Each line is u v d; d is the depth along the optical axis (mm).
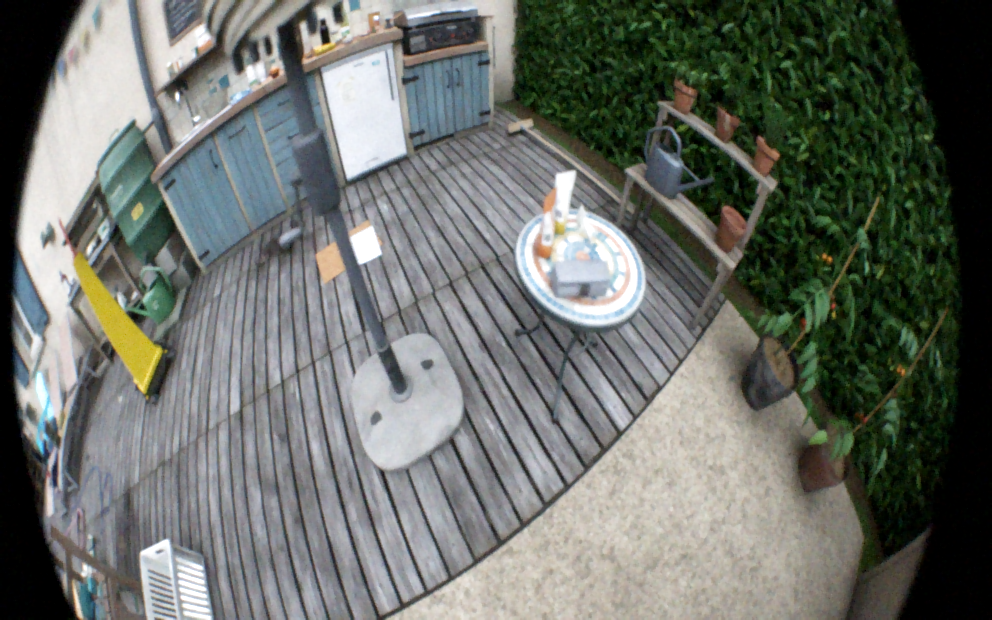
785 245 1154
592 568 808
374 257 1636
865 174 447
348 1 1655
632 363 1232
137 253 1090
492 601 771
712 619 605
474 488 1016
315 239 1787
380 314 1447
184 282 1575
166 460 863
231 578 669
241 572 697
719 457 954
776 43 702
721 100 1245
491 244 1665
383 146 2093
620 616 701
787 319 716
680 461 976
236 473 925
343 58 1526
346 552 829
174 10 668
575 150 2389
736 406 1068
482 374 1226
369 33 1548
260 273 1625
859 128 392
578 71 2150
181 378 1157
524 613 745
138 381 891
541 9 2192
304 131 438
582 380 1246
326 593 736
